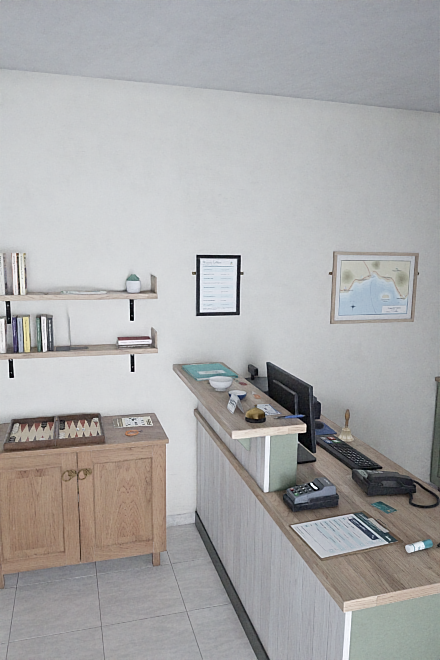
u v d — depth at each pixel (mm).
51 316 2781
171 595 2612
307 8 1925
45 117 2716
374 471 2220
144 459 2707
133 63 2532
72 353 2756
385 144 3278
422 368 3621
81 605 2526
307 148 3140
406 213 3396
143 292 2905
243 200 3080
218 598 2594
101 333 2972
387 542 1744
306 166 3156
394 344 3527
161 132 2890
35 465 2548
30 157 2726
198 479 3211
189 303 3087
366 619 1507
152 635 2336
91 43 2287
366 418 3557
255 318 3218
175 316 3076
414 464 3732
